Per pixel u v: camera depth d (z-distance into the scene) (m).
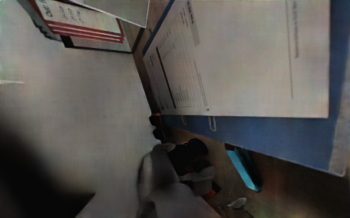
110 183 0.593
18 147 0.403
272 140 0.110
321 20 0.063
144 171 0.134
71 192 0.504
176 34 0.158
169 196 0.088
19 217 0.353
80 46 0.429
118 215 0.636
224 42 0.109
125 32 0.529
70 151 0.486
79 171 0.512
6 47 0.366
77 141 0.496
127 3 0.222
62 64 0.443
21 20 0.376
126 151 0.622
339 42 0.063
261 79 0.096
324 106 0.073
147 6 0.231
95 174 0.549
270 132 0.109
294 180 0.172
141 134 0.660
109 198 0.599
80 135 0.499
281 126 0.100
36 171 0.435
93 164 0.540
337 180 0.134
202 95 0.160
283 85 0.086
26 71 0.394
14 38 0.372
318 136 0.083
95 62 0.501
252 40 0.091
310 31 0.067
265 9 0.079
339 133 0.075
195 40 0.136
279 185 0.194
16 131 0.396
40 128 0.428
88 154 0.524
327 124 0.078
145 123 0.667
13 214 0.342
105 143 0.559
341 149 0.076
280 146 0.107
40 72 0.413
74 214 0.456
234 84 0.116
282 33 0.076
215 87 0.137
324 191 0.147
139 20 0.251
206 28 0.119
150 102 0.608
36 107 0.417
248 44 0.094
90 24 0.380
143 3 0.226
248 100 0.111
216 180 0.353
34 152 0.426
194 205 0.082
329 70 0.069
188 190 0.101
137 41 0.436
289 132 0.097
